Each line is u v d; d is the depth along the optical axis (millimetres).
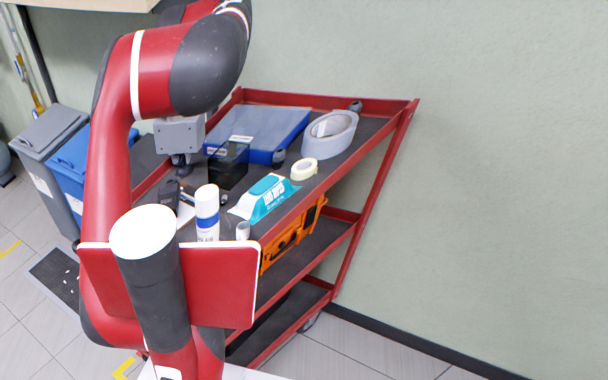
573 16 762
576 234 938
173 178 1166
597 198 881
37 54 2018
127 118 656
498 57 843
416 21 889
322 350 1552
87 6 1198
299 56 1084
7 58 2358
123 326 677
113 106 625
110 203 663
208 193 806
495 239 1040
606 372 1096
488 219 1021
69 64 1895
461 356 1332
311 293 1493
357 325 1555
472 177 986
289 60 1108
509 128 893
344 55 1011
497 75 858
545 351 1153
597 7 743
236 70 588
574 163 868
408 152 1040
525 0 783
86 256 521
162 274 429
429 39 891
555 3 765
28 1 1414
